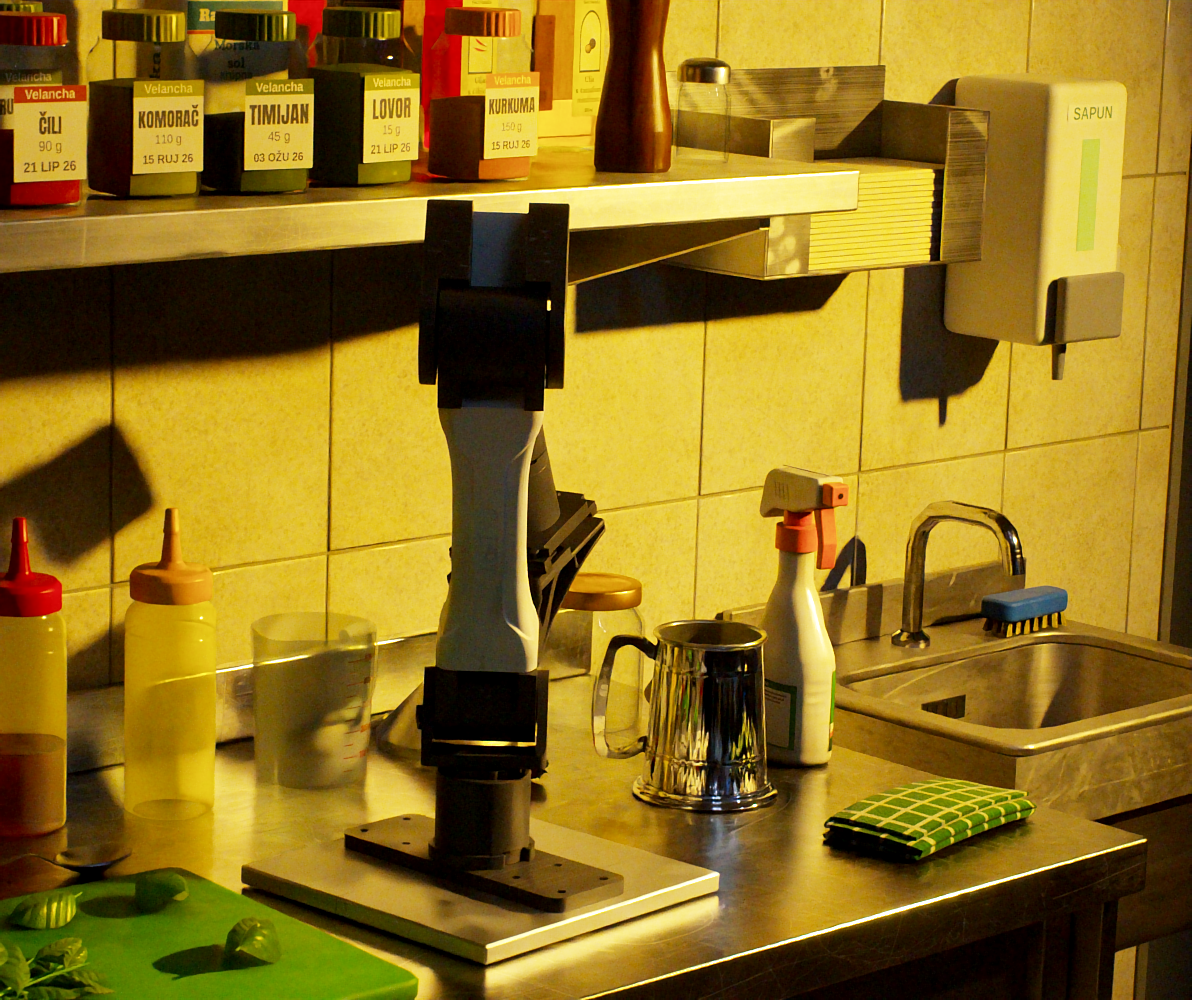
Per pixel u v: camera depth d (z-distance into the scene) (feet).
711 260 8.968
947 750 8.966
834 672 8.255
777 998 6.963
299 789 7.936
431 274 6.744
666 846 7.581
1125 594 10.847
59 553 7.944
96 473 7.979
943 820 7.635
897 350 9.883
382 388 8.545
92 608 8.039
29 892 7.101
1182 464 11.514
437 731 7.146
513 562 6.949
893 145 9.614
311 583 8.492
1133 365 10.677
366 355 8.491
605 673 7.970
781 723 8.253
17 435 7.807
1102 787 9.069
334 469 8.481
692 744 7.864
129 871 7.267
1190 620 11.698
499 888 7.023
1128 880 7.744
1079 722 9.055
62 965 6.364
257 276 8.211
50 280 7.798
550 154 8.280
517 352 6.692
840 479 8.133
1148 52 10.461
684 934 6.970
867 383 9.816
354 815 7.740
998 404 10.245
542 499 7.759
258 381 8.267
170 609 8.198
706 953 6.854
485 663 7.063
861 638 9.913
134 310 7.975
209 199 7.002
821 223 9.000
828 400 9.712
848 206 8.163
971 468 10.208
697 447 9.371
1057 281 9.676
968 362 10.114
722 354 9.378
